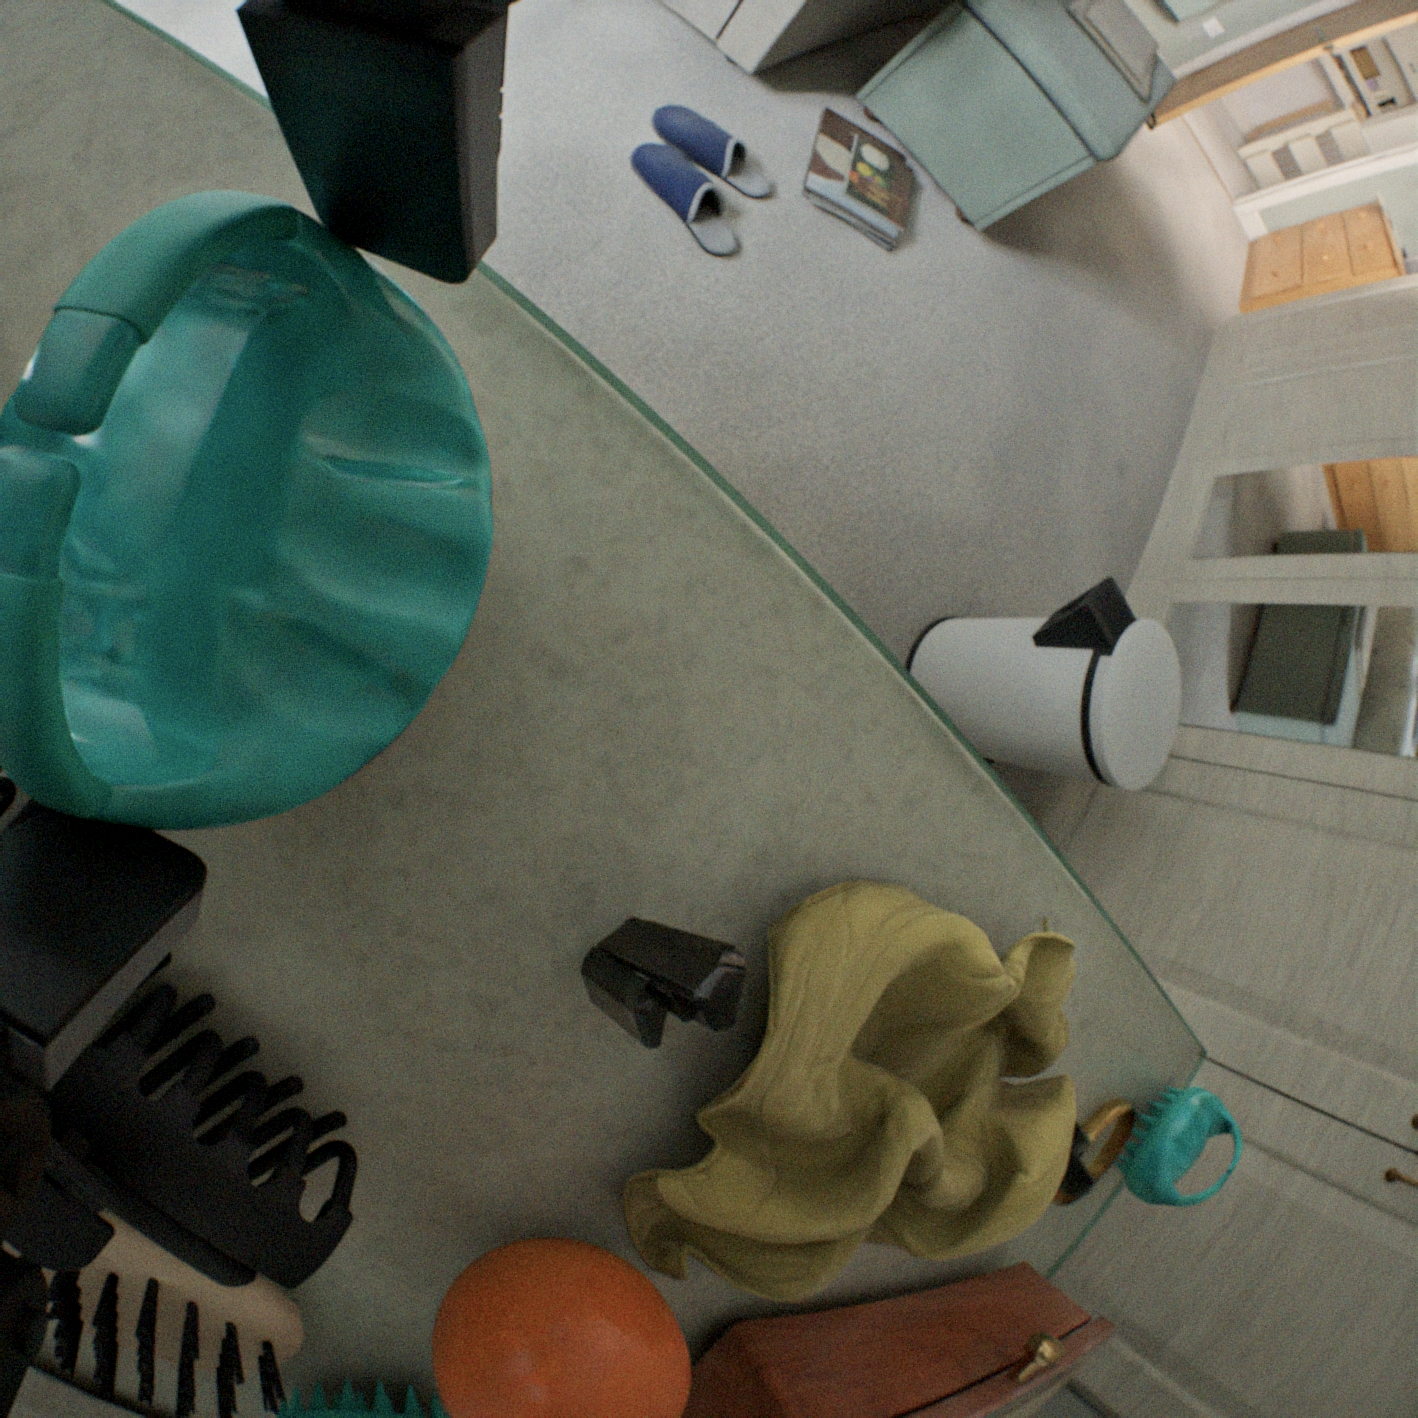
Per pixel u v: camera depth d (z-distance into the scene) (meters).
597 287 0.810
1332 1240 0.336
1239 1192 0.482
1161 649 0.773
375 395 0.062
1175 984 0.775
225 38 0.445
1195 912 0.818
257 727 0.060
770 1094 0.116
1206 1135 0.239
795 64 0.889
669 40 0.777
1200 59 1.366
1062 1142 0.142
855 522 1.038
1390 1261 0.253
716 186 0.793
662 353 0.866
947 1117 0.153
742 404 0.929
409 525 0.066
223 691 0.056
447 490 0.070
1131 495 1.418
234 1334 0.069
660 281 0.848
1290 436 1.147
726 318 0.901
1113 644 0.732
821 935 0.128
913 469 1.082
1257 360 1.380
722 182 0.866
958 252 1.099
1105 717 0.729
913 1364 0.138
